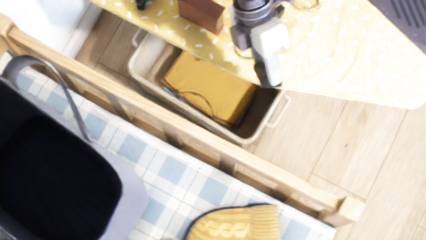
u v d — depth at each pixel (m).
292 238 1.605
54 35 2.033
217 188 1.642
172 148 1.683
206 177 1.650
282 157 2.146
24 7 1.745
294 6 1.374
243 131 2.166
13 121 1.620
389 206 2.095
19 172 1.643
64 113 1.698
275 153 2.150
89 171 1.646
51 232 1.598
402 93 1.318
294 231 1.610
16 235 1.359
